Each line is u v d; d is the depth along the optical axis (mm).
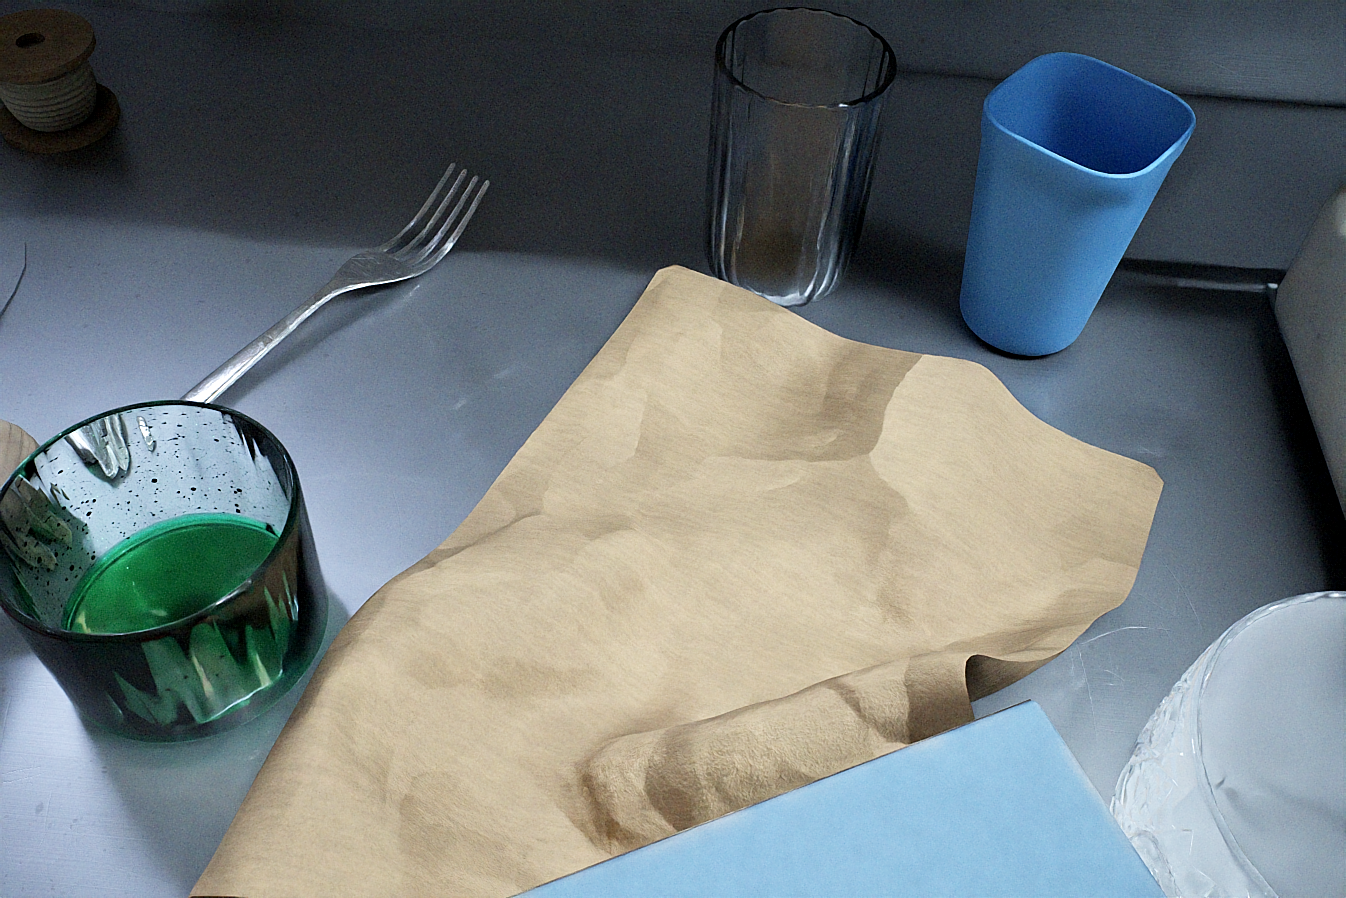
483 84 604
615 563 401
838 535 423
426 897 317
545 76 610
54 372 471
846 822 199
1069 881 194
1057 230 437
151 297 499
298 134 572
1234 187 575
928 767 206
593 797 359
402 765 352
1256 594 427
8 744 373
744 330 483
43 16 555
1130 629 416
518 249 527
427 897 317
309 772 330
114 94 580
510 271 518
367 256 511
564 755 375
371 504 437
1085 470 456
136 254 515
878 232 544
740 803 333
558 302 507
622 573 401
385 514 434
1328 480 462
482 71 611
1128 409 481
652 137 582
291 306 499
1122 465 459
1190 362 499
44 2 635
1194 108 615
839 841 197
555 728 381
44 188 540
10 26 549
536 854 353
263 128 574
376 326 494
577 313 503
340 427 459
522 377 479
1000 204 448
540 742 378
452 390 473
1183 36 599
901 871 194
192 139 567
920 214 553
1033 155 423
